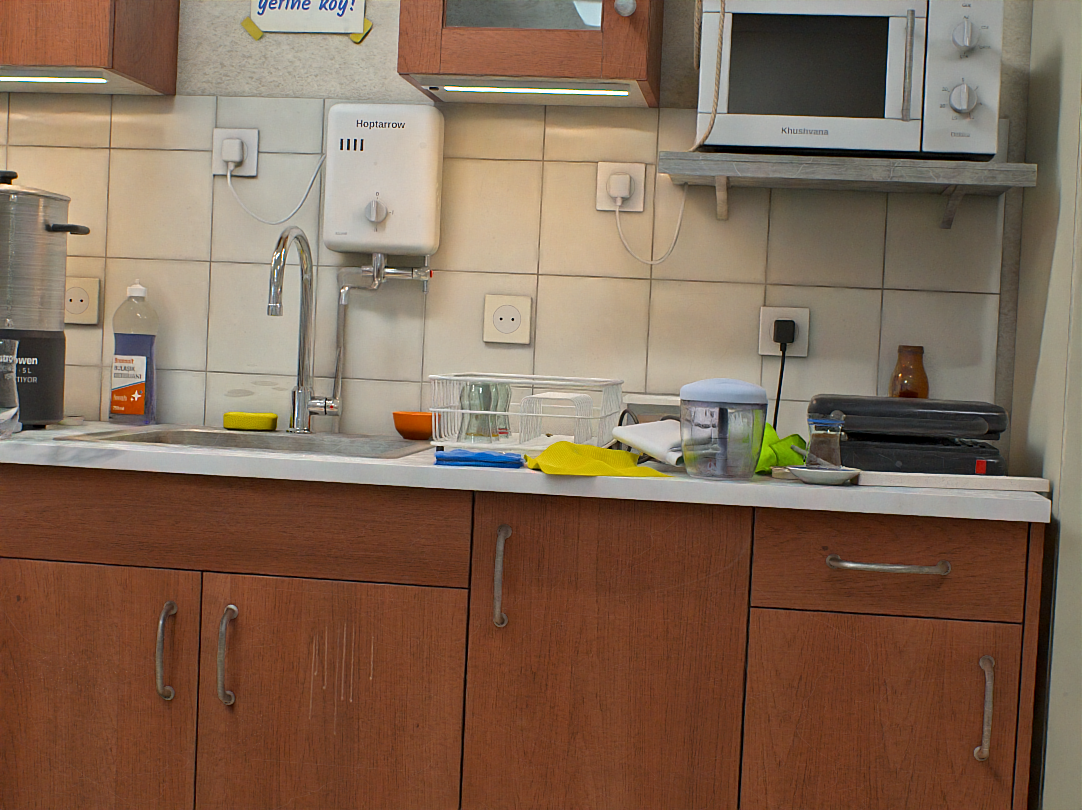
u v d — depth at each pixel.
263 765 2.475
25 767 2.524
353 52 3.012
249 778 2.478
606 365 2.965
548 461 2.495
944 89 2.510
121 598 2.494
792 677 2.370
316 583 2.455
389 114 2.914
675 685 2.392
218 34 3.044
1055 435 2.440
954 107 2.492
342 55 3.015
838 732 2.364
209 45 3.047
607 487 2.354
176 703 2.489
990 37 2.499
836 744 2.365
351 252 2.970
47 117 3.083
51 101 3.081
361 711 2.453
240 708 2.476
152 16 2.919
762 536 2.368
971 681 2.337
